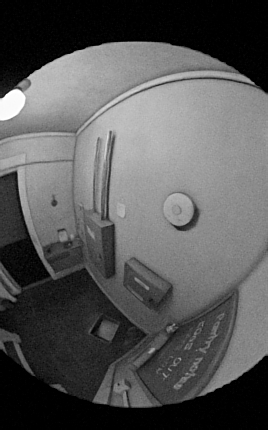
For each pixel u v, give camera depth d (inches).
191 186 12.46
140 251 23.32
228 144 6.88
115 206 25.66
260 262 6.52
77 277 69.00
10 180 22.28
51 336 21.18
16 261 35.03
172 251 17.32
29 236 41.42
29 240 41.86
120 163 20.62
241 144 5.58
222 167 8.71
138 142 15.89
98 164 27.01
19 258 36.88
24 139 17.19
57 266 59.83
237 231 9.24
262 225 6.40
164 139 12.57
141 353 11.76
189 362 3.44
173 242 16.79
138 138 15.57
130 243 25.15
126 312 47.39
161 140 12.96
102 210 27.30
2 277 21.72
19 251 36.64
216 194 10.37
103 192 25.08
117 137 18.98
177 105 8.30
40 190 37.21
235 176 7.88
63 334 26.54
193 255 14.62
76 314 42.52
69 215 56.38
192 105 6.93
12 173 22.00
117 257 32.01
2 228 24.51
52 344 16.52
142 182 18.07
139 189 19.00
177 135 10.99
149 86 7.87
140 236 22.06
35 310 30.52
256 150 4.36
